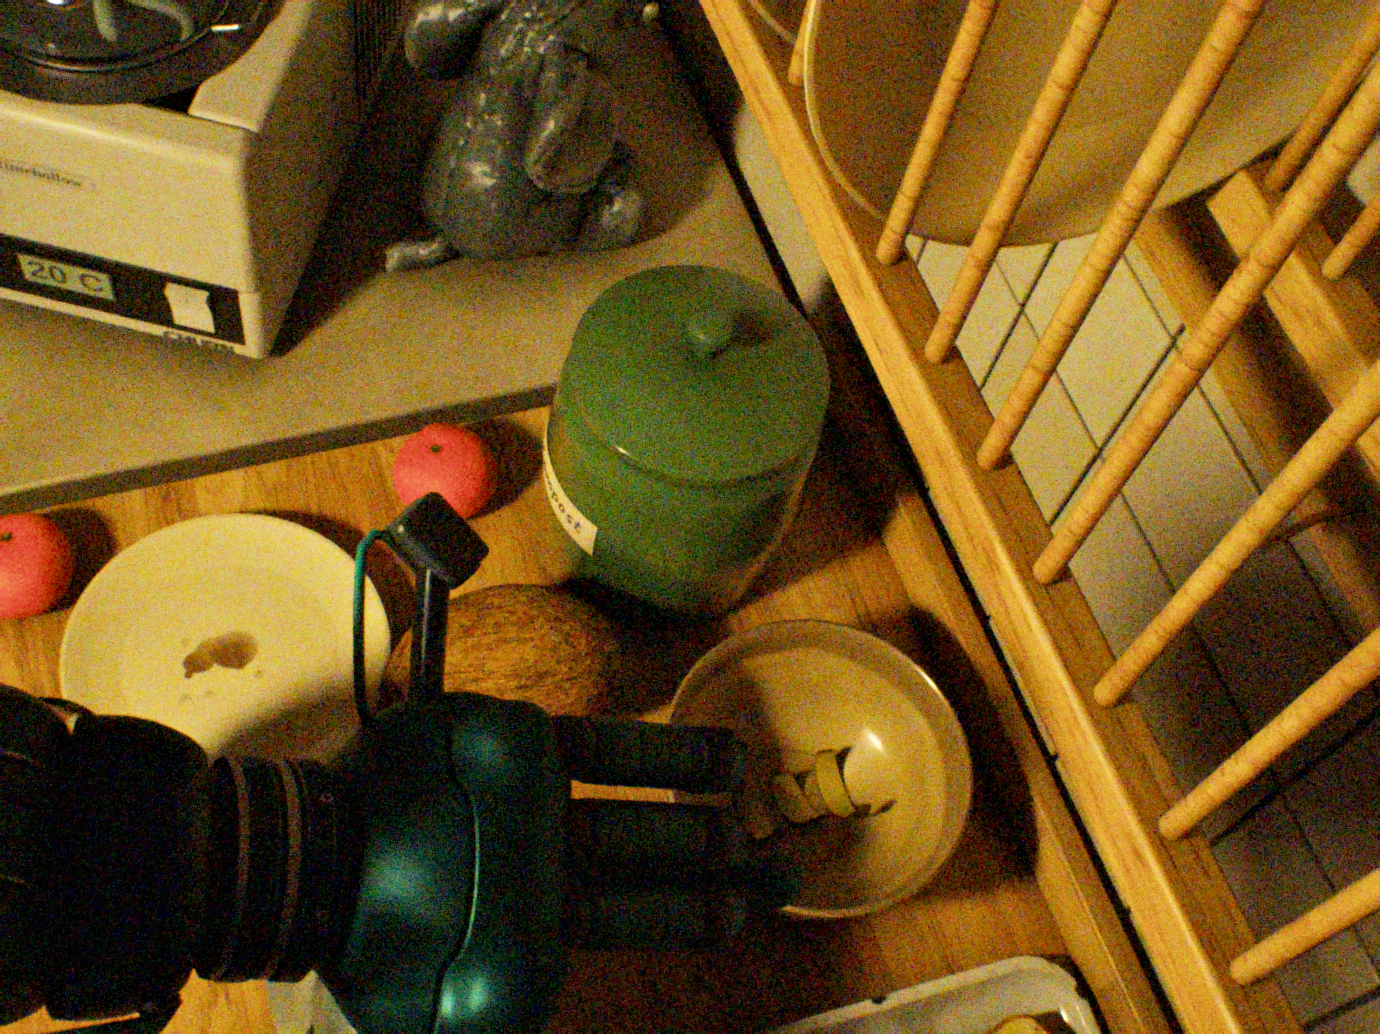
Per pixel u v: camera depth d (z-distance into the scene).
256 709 0.999
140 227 1.038
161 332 1.134
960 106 0.582
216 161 0.974
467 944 0.418
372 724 0.453
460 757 0.440
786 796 1.028
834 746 1.046
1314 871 0.790
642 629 1.085
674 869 0.521
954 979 0.978
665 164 1.313
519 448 1.143
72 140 0.978
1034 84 0.586
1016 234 0.633
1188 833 0.495
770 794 1.030
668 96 1.352
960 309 0.546
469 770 0.435
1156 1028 0.946
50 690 1.002
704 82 1.374
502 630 0.960
